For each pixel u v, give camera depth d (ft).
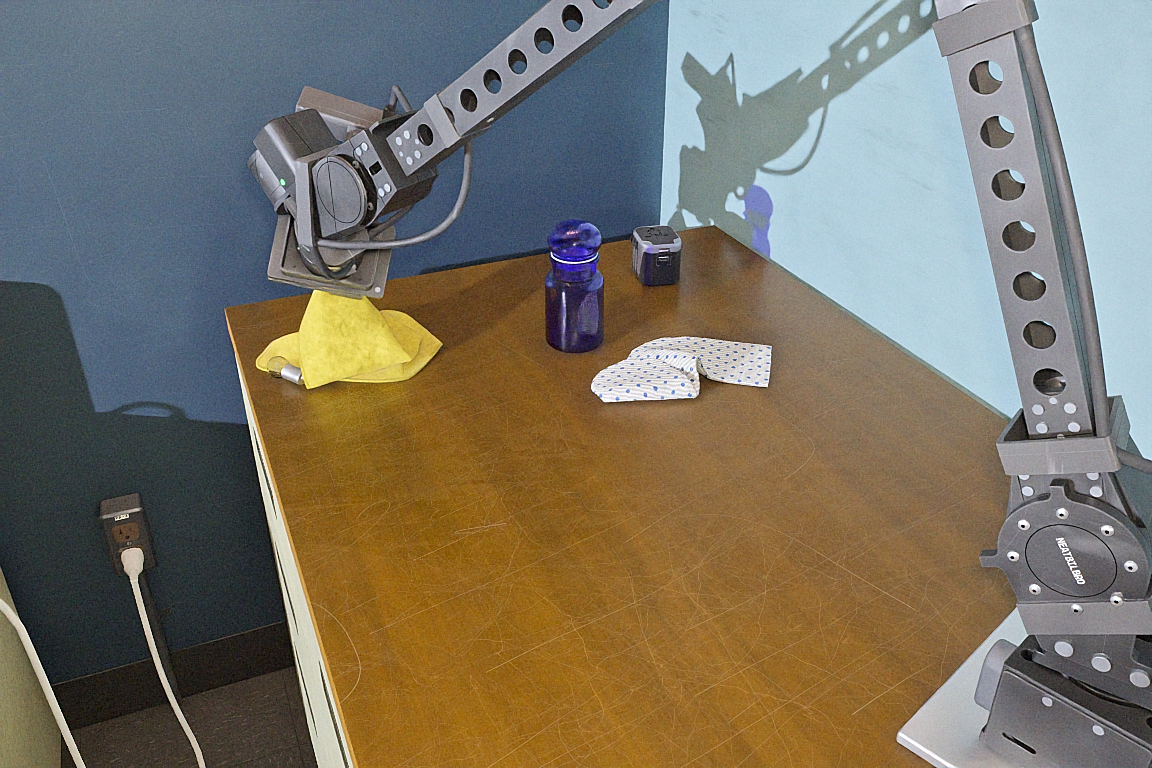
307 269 3.076
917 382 3.358
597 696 2.196
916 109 3.296
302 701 4.835
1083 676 1.890
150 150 4.058
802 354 3.528
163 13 3.854
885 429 3.111
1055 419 1.782
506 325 3.730
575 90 4.653
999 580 2.515
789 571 2.546
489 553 2.610
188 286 4.368
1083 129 2.726
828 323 3.733
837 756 2.058
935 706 2.131
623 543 2.643
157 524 4.835
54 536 4.657
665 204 5.073
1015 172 2.969
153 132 4.031
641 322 3.747
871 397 3.276
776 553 2.606
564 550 2.619
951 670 2.258
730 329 3.695
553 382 3.367
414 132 2.424
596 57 4.619
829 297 3.943
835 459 2.972
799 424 3.138
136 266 4.244
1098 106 2.670
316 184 2.584
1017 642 2.291
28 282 4.107
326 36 4.120
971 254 3.197
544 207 4.866
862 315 3.773
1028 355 1.763
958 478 2.888
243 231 4.352
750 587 2.495
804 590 2.485
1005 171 1.756
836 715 2.149
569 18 2.152
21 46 3.724
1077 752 1.886
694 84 4.575
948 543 2.639
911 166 3.370
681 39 4.603
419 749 2.077
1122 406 1.795
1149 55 2.509
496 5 4.332
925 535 2.667
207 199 4.232
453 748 2.079
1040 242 1.674
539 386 3.345
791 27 3.826
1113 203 2.686
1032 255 1.690
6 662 4.251
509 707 2.171
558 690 2.211
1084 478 1.741
